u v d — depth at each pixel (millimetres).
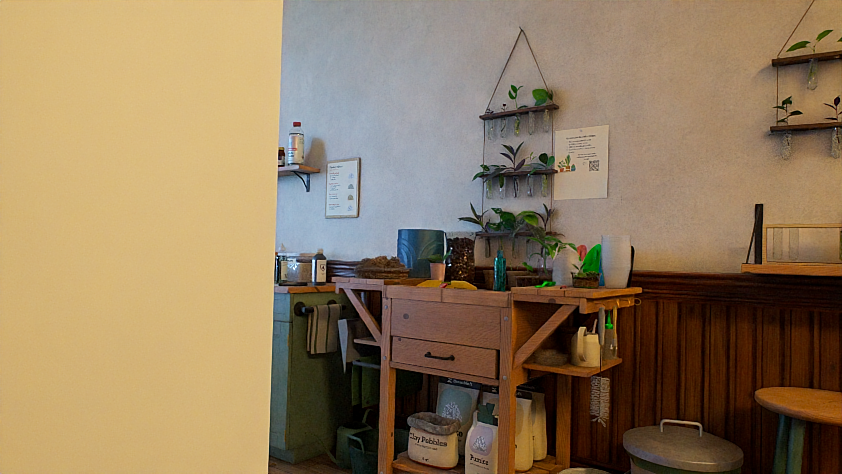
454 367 1854
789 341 1762
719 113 1912
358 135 2908
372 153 2847
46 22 359
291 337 2494
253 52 485
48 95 360
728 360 1870
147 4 411
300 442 2540
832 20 1734
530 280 2000
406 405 2652
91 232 382
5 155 342
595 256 1976
